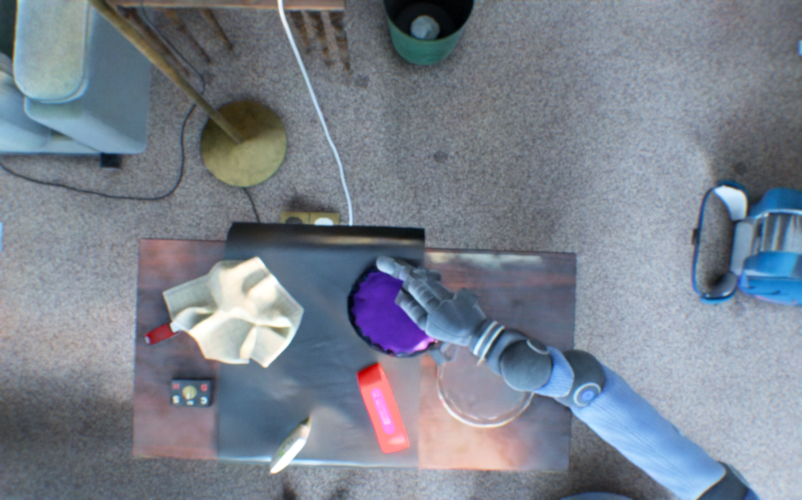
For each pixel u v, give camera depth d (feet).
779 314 6.873
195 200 6.887
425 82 6.912
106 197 6.887
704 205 6.582
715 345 6.867
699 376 6.861
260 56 6.915
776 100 6.914
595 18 6.927
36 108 5.065
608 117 6.908
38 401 6.848
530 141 6.902
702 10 6.930
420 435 4.432
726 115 6.910
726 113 6.910
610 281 6.877
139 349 4.440
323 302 4.445
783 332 6.870
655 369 6.862
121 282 6.871
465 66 6.916
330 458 4.411
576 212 6.890
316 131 6.902
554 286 4.451
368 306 4.202
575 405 3.533
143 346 4.441
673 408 6.854
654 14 6.928
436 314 3.454
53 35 4.858
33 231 6.880
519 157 6.899
